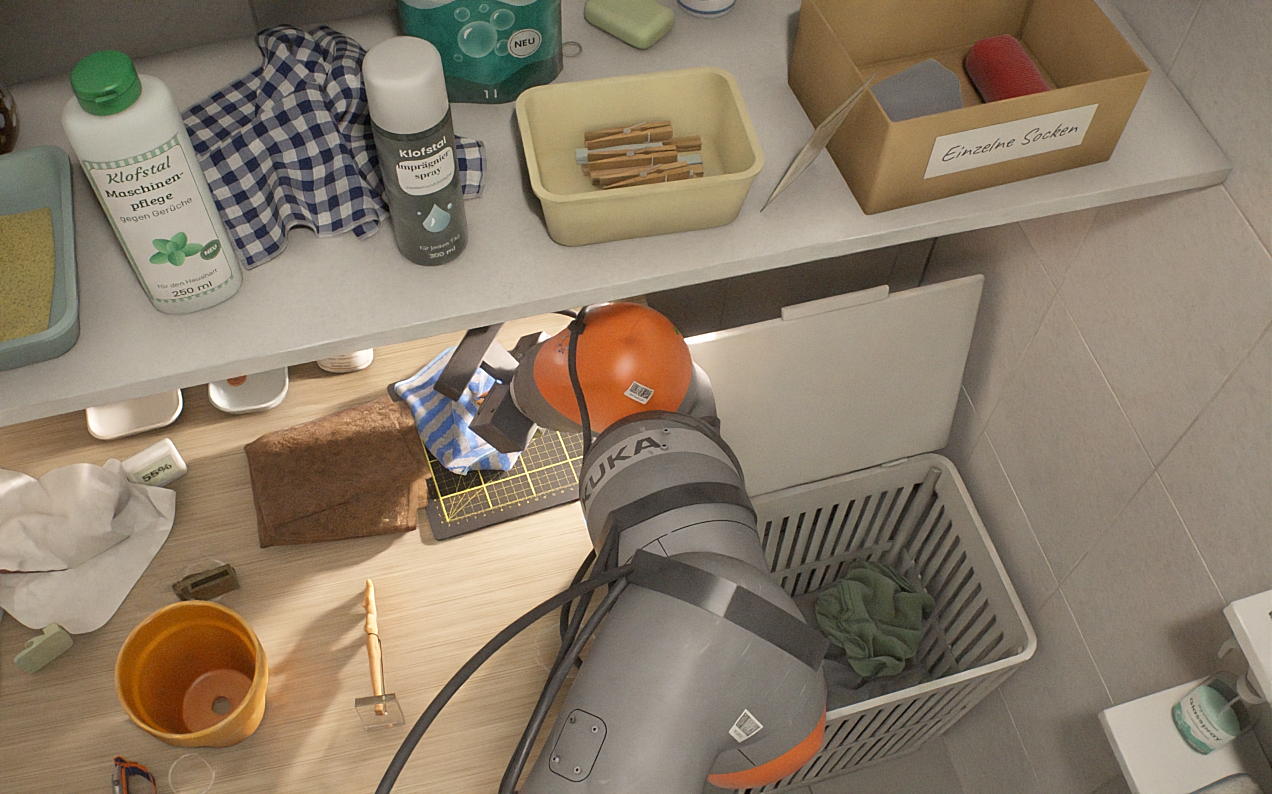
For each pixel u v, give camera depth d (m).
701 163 1.011
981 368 1.664
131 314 0.933
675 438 1.007
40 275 0.946
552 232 0.960
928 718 1.826
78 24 1.045
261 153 1.006
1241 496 1.142
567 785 0.768
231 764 1.193
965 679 1.597
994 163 0.991
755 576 0.830
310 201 0.990
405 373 1.452
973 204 1.010
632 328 1.121
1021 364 1.545
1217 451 1.167
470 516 1.348
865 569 1.913
